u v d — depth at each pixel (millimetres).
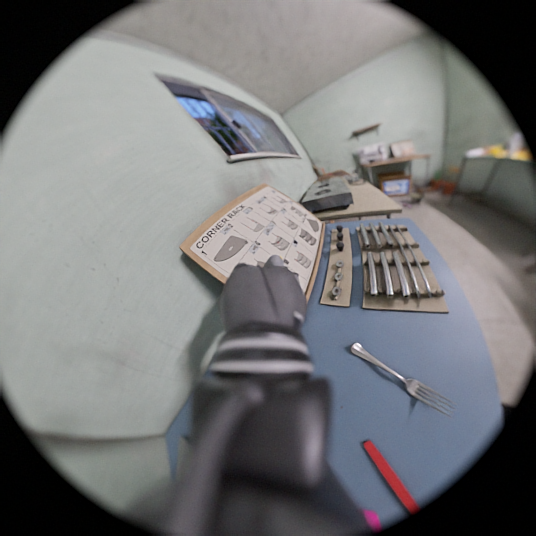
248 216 307
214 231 256
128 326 111
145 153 94
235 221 286
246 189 405
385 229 185
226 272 232
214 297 325
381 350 79
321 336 185
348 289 213
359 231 282
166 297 213
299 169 916
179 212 234
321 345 170
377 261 180
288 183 675
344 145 953
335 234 362
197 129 177
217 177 305
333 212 459
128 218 121
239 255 255
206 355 272
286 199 412
